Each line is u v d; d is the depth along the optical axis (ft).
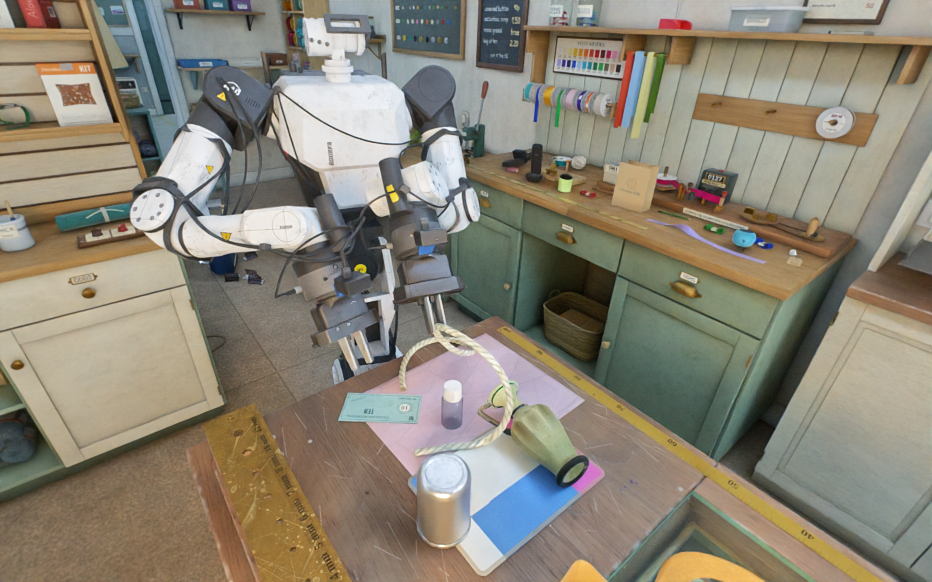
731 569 0.866
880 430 4.480
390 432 2.491
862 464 4.691
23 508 5.249
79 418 5.284
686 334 5.201
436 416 2.602
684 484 2.261
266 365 7.540
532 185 6.697
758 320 4.515
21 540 4.932
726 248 4.931
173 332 5.543
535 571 1.878
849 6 4.747
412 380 2.860
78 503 5.323
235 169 15.334
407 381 2.851
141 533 5.037
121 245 4.858
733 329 4.735
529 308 7.782
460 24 9.239
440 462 1.912
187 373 5.864
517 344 3.217
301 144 3.003
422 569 1.872
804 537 2.037
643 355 5.758
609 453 2.413
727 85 5.850
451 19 9.459
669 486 2.248
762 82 5.547
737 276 4.483
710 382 5.142
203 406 6.167
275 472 1.851
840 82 4.988
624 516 2.102
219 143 2.820
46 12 4.386
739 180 6.066
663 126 6.650
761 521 2.101
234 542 1.945
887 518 4.656
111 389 5.371
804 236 4.959
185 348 5.715
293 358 7.716
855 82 4.893
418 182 2.518
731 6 5.600
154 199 2.551
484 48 8.975
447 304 9.351
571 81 7.639
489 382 2.865
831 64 5.002
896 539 4.660
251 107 2.901
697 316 5.004
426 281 2.470
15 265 4.409
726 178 5.718
